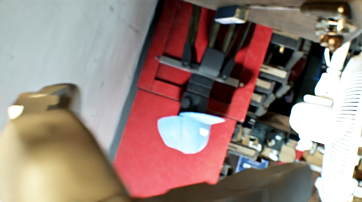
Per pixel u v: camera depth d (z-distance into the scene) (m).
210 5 1.203
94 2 1.557
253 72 2.315
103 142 2.221
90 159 0.210
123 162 2.343
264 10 1.090
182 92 2.332
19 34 1.150
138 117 2.350
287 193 0.250
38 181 0.199
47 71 1.372
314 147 5.479
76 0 1.413
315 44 5.300
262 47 2.319
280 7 0.991
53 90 0.302
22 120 0.235
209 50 1.997
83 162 0.207
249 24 2.143
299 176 0.258
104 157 0.214
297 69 5.206
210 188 0.233
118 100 2.245
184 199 0.223
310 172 0.268
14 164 0.213
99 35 1.704
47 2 1.238
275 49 2.913
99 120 2.043
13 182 0.210
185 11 2.374
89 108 1.857
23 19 1.146
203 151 2.321
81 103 0.332
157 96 2.349
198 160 2.321
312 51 5.349
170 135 2.023
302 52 2.343
